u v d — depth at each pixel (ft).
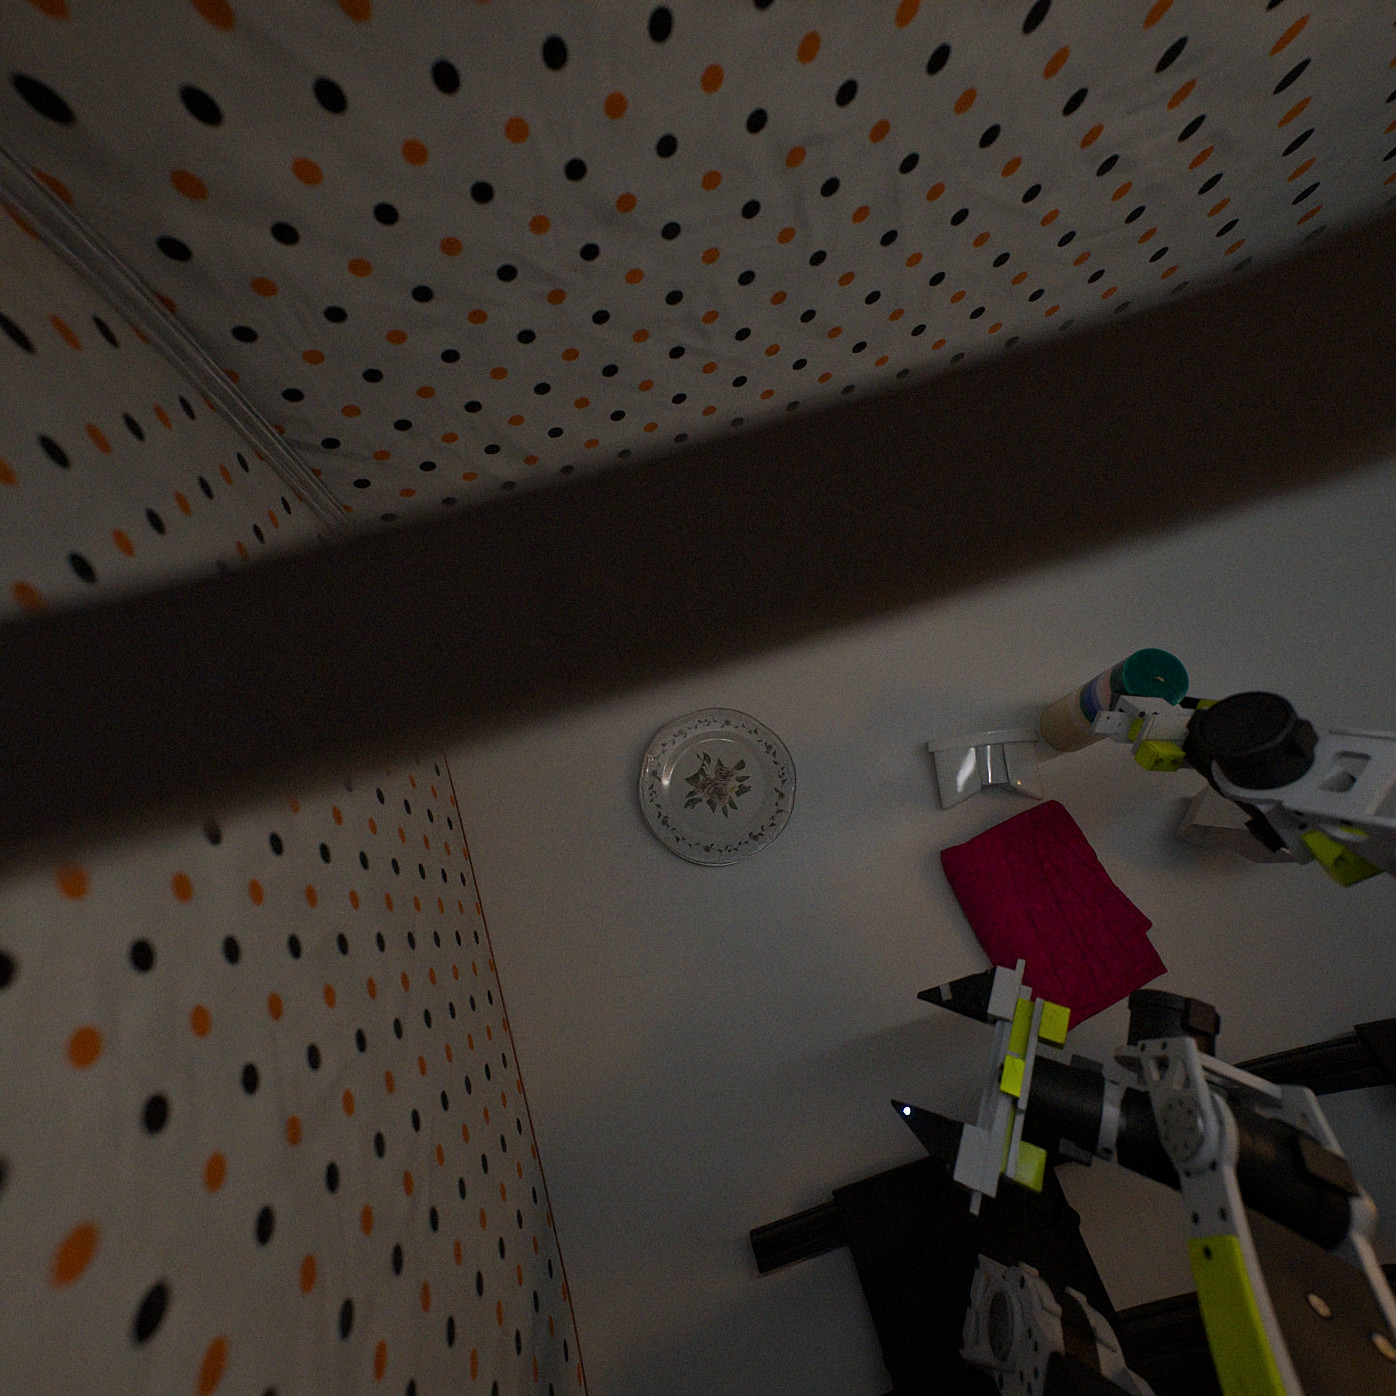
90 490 1.458
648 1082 2.922
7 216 1.615
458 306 2.086
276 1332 1.300
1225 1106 1.741
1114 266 2.804
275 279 1.880
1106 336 0.424
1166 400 0.414
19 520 1.273
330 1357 1.415
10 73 1.541
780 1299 2.757
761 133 1.905
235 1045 1.352
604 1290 2.764
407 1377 1.635
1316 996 3.005
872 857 3.124
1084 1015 2.896
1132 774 3.208
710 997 2.994
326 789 0.405
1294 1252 1.625
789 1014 2.980
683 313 2.348
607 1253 2.790
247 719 0.372
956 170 2.192
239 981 1.412
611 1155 2.864
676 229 2.071
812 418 0.412
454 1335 1.858
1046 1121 2.064
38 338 1.511
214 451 1.998
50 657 0.379
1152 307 0.428
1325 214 3.018
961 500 0.400
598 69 1.676
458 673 0.378
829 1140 2.875
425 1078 2.076
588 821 3.159
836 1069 2.933
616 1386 2.703
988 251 2.519
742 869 3.112
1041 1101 2.067
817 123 1.930
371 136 1.667
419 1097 2.006
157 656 0.380
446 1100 2.172
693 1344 2.727
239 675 0.377
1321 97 2.530
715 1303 2.754
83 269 1.720
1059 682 3.304
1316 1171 1.661
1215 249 2.932
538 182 1.843
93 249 1.691
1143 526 0.415
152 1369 1.101
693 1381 2.705
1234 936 3.054
